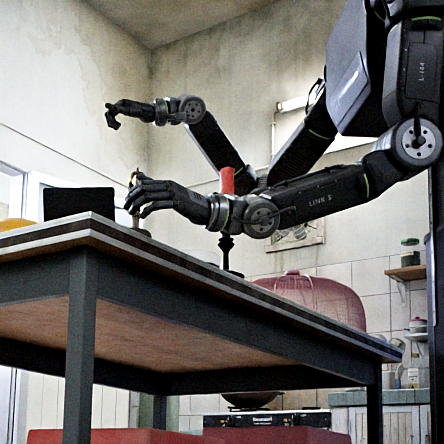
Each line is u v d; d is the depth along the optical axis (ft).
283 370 7.555
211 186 16.315
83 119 15.908
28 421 13.815
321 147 6.147
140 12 16.560
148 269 4.468
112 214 4.297
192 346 6.774
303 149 6.187
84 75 16.039
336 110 5.472
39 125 14.894
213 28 16.916
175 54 17.473
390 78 4.569
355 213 14.232
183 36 17.366
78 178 15.649
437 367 5.082
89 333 4.006
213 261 5.244
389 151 4.442
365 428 11.653
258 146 15.745
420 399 11.154
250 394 13.528
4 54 14.322
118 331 6.264
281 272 14.961
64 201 4.314
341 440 6.346
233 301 5.127
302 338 5.910
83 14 16.165
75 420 3.903
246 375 7.799
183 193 4.281
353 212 14.259
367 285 13.858
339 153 14.612
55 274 4.174
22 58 14.677
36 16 15.062
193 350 6.964
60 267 4.158
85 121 15.952
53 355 7.181
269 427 6.045
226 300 5.109
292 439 5.906
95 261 4.086
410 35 4.484
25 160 14.532
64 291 4.113
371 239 13.968
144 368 8.115
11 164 14.236
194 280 4.659
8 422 13.810
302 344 5.902
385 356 6.784
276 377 7.590
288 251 14.965
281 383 7.547
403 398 11.305
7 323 6.136
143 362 7.735
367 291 13.841
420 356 13.085
